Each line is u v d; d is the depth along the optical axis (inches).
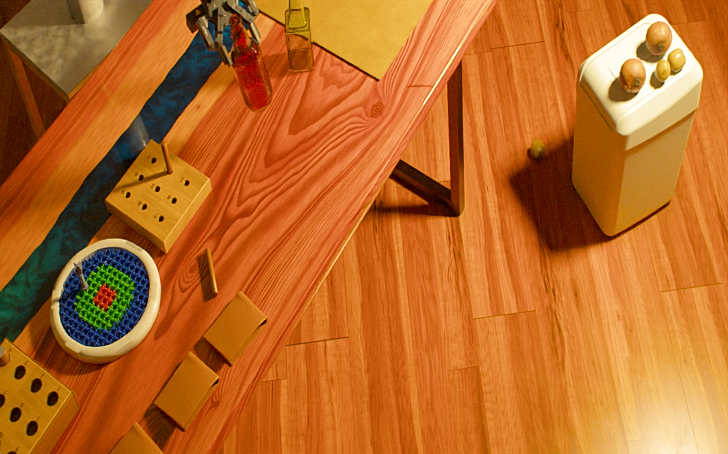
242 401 88.41
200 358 90.07
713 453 115.78
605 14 148.47
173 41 108.40
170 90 105.15
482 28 148.71
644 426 117.86
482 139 139.08
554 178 135.24
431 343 124.74
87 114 104.33
